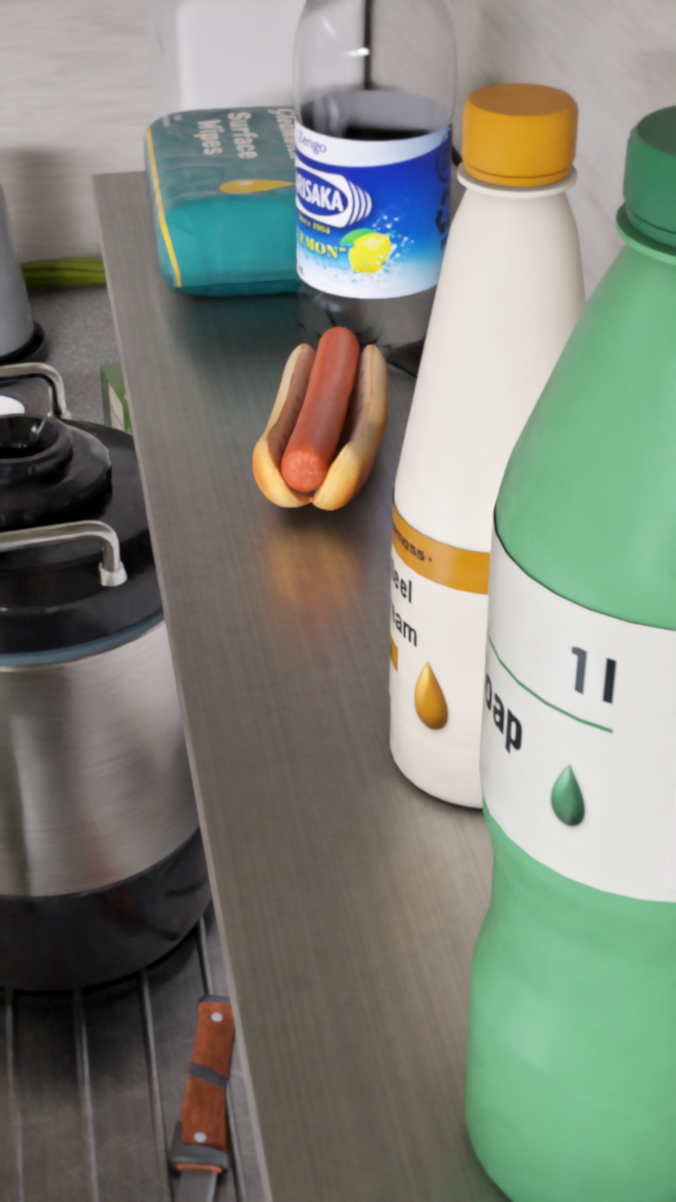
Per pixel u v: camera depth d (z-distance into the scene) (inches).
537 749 14.52
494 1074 17.02
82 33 85.01
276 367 33.48
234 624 26.36
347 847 22.24
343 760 23.68
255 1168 43.48
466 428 20.03
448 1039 19.61
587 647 13.62
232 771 23.50
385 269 31.27
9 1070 45.99
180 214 34.93
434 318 20.12
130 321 35.21
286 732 24.19
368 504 29.25
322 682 25.14
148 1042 46.72
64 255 90.91
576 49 30.94
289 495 28.00
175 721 45.33
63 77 85.99
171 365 33.57
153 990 48.41
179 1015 47.65
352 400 30.89
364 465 28.16
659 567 13.08
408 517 21.05
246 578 27.40
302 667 25.45
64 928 46.65
